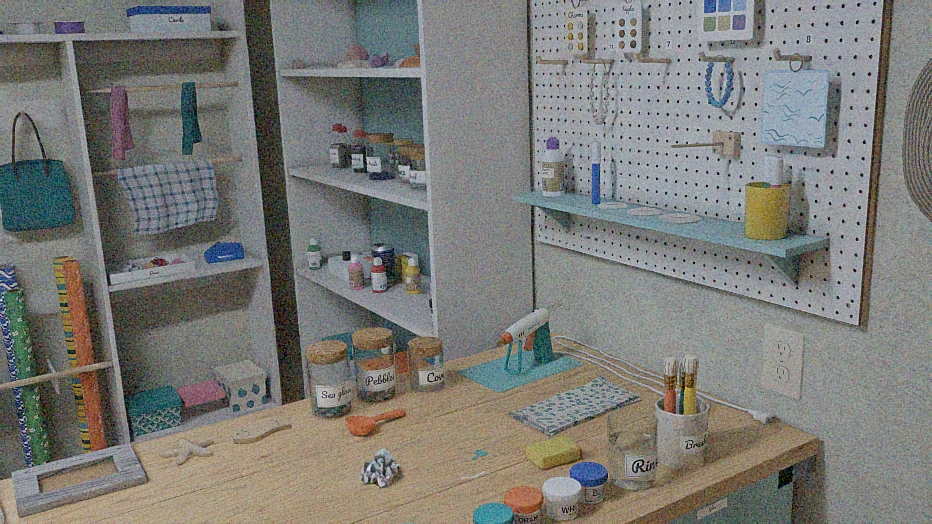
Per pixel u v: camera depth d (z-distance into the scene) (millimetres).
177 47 2625
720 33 1440
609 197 1788
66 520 1277
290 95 2570
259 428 1543
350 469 1400
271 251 2933
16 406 2502
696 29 1521
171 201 2624
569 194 1862
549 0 1849
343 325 2814
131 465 1409
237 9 2525
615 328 1874
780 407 1527
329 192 2699
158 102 2638
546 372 1778
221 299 2865
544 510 1253
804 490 1512
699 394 1638
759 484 1399
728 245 1396
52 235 2540
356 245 2787
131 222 2659
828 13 1301
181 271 2585
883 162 1288
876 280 1329
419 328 2043
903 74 1240
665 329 1742
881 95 1266
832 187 1368
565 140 1880
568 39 1773
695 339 1676
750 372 1572
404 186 2156
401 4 2390
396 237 2650
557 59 1858
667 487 1304
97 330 2661
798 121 1340
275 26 2506
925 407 1295
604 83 1745
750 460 1378
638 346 1820
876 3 1241
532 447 1397
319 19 2577
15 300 2372
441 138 1868
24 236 2498
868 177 1289
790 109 1349
